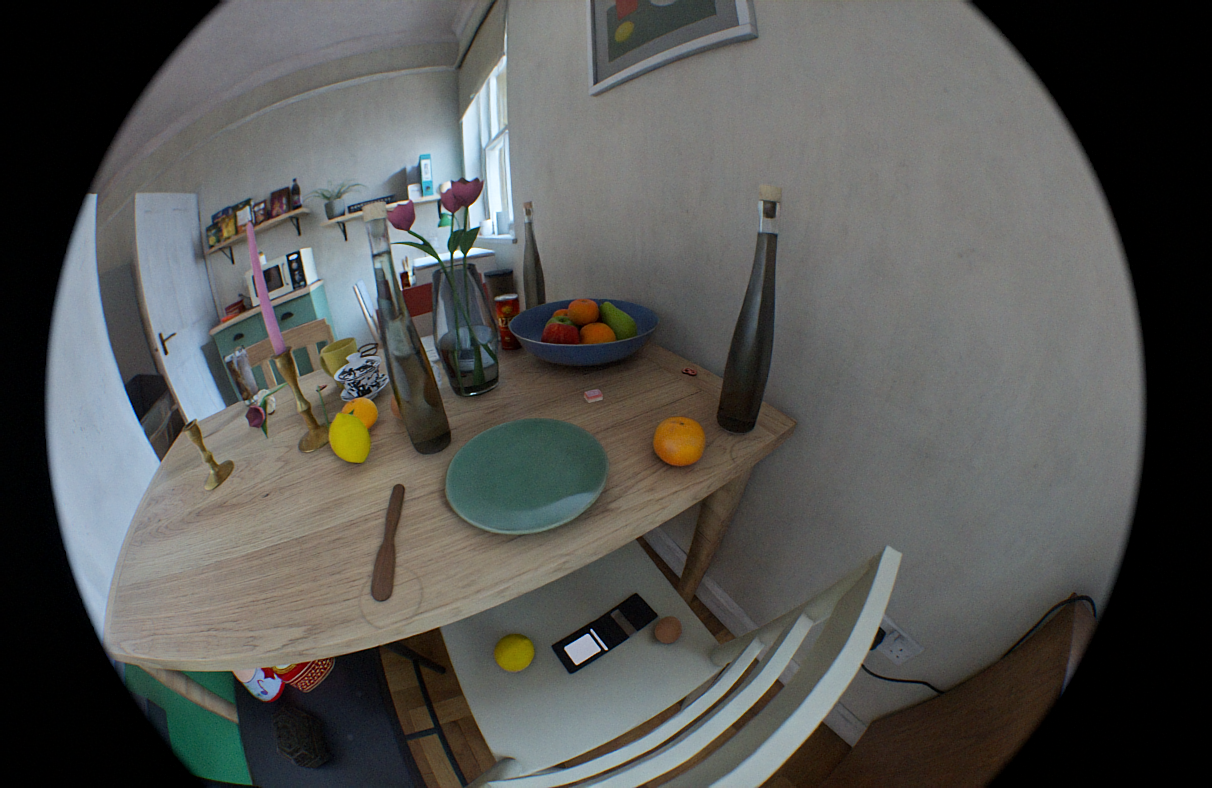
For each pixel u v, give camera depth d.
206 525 0.248
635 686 0.385
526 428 0.455
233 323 1.252
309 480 0.367
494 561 0.290
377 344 0.749
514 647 0.388
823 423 0.454
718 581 0.821
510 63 0.900
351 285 1.997
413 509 0.342
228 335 1.264
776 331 0.489
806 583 0.540
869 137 0.230
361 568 0.265
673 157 0.527
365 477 0.382
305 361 1.709
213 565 0.201
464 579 0.271
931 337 0.267
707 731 0.158
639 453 0.424
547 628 0.476
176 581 0.144
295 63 0.742
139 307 0.713
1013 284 0.140
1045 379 0.121
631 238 0.730
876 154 0.235
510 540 0.313
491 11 0.828
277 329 0.347
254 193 1.179
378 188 1.767
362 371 0.518
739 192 0.447
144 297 0.504
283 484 0.353
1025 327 0.138
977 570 0.212
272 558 0.246
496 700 0.358
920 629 0.292
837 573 0.468
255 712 0.174
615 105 0.583
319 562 0.259
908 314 0.288
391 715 0.307
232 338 1.292
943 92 0.099
